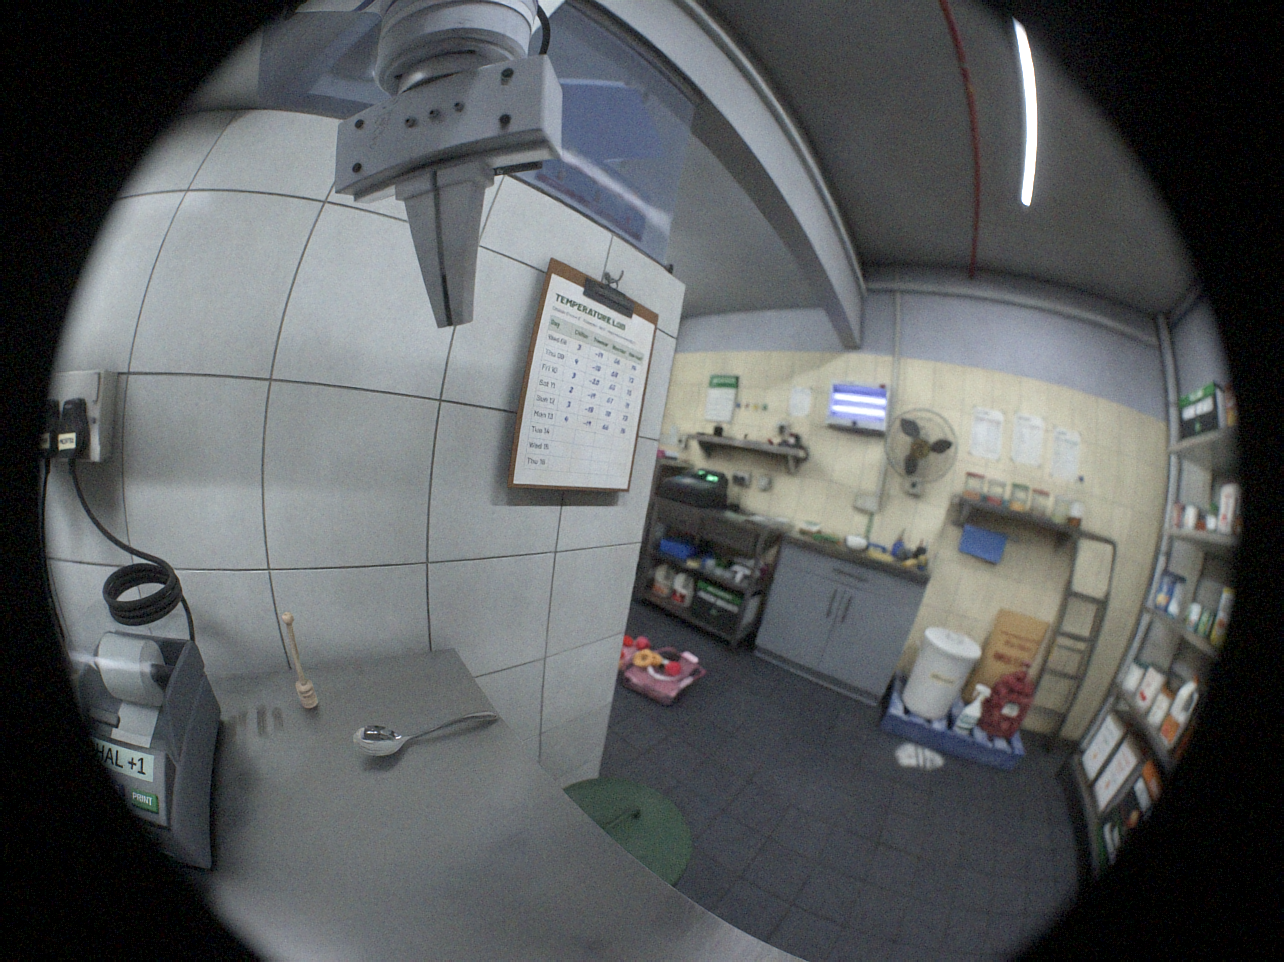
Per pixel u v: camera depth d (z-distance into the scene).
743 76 0.580
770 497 2.413
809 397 2.213
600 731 0.723
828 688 1.725
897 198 1.128
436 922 0.081
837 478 2.086
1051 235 0.629
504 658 0.493
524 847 0.168
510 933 0.092
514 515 0.465
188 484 0.151
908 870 0.488
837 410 2.071
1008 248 0.959
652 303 0.563
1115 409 0.714
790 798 0.951
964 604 1.470
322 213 0.189
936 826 0.634
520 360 0.420
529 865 0.153
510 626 0.492
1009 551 1.296
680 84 0.468
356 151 0.090
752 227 1.451
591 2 0.225
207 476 0.170
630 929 0.112
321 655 0.284
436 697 0.306
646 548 2.556
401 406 0.325
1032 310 1.077
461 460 0.393
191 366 0.132
